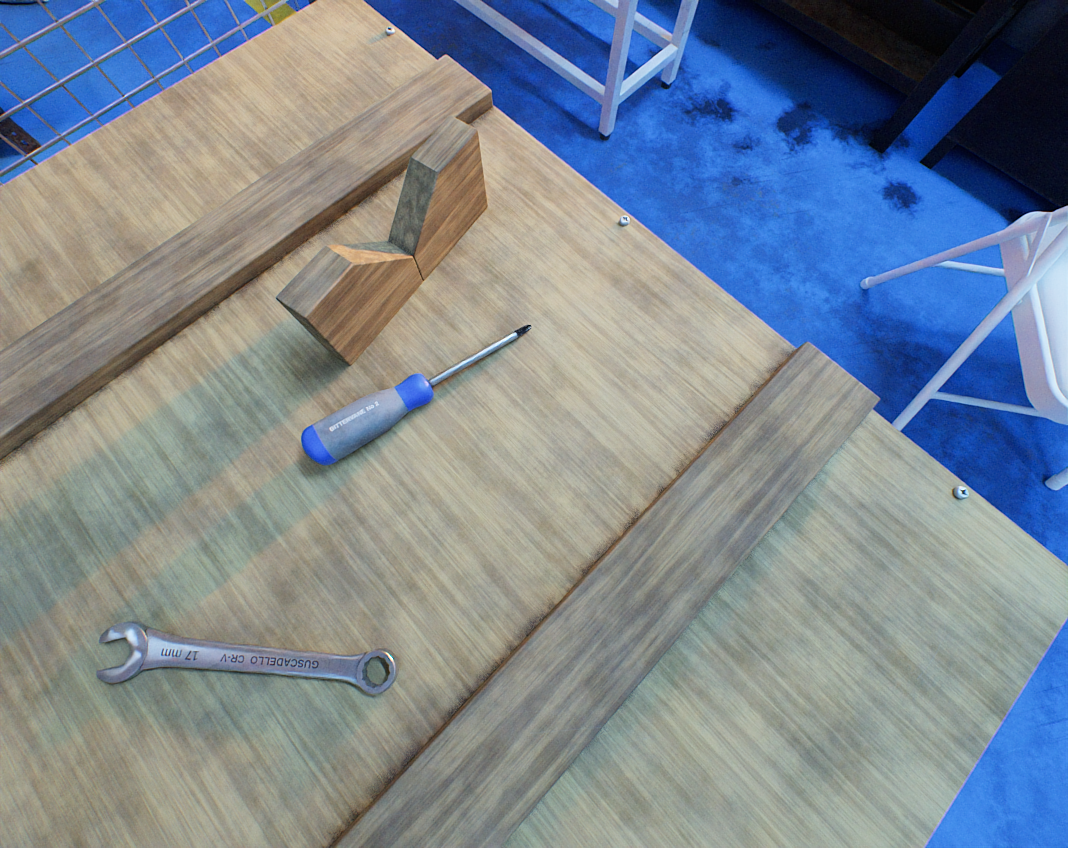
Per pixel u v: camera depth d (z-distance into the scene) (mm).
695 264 1328
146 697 324
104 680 321
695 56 1580
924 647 333
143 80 1552
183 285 402
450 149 363
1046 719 983
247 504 365
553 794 307
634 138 1471
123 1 1671
